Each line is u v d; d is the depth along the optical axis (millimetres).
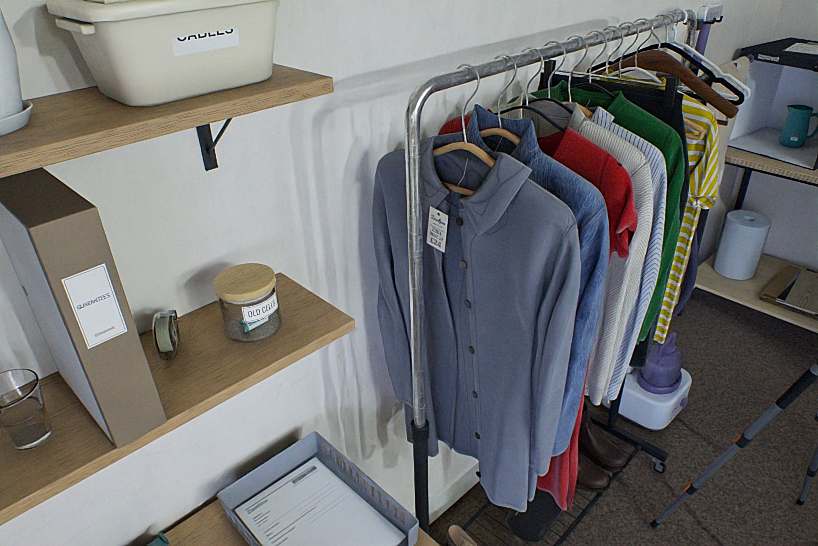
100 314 717
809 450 2279
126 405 788
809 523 2005
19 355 901
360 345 1466
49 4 712
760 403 2509
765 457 2259
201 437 1215
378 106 1228
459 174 1094
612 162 1038
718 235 3311
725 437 2353
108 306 721
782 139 2587
